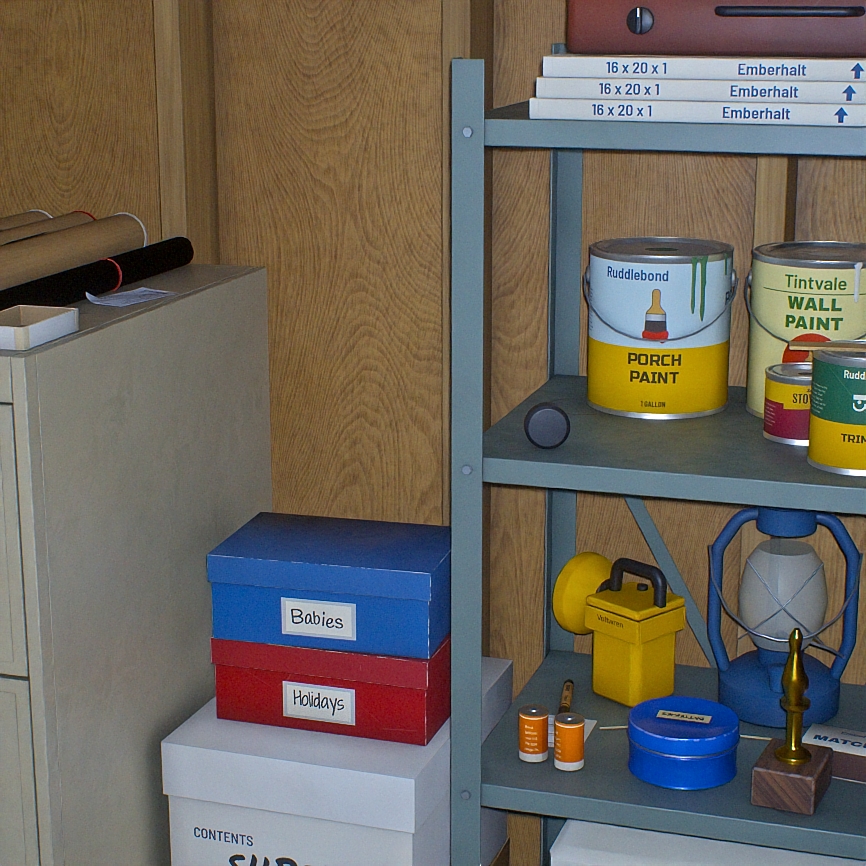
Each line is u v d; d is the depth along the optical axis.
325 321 2.578
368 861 2.167
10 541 1.935
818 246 2.179
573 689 2.314
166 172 2.483
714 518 2.468
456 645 2.010
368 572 2.174
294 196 2.549
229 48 2.527
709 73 1.799
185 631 2.302
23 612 1.952
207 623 2.364
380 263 2.532
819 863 2.050
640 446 1.996
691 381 2.114
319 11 2.474
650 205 2.395
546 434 1.977
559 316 2.341
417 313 2.532
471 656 2.008
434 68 2.443
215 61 2.538
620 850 2.081
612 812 2.003
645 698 2.254
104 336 2.039
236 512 2.427
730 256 2.123
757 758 2.109
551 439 1.978
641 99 1.821
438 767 2.198
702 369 2.117
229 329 2.361
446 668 2.262
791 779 1.963
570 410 2.162
